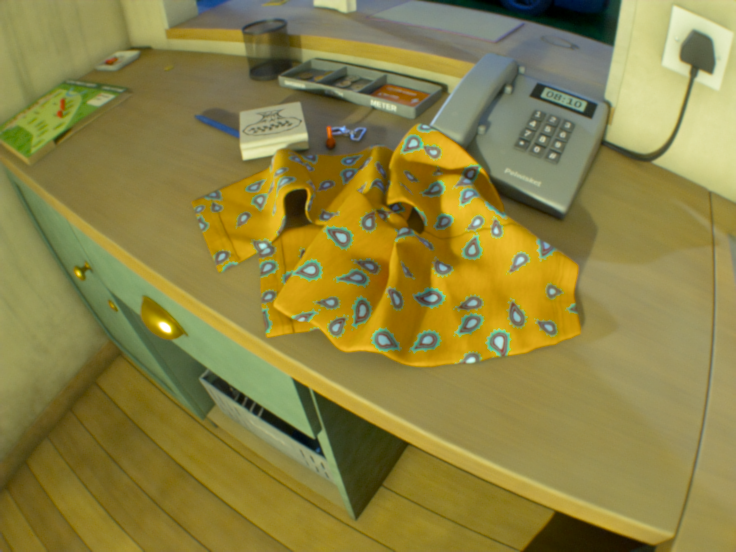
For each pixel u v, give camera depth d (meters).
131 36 1.010
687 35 0.368
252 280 0.419
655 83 0.464
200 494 1.103
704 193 0.491
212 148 0.590
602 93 0.557
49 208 0.674
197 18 0.944
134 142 0.630
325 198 0.490
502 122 0.518
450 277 0.396
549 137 0.492
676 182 0.507
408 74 0.689
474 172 0.486
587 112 0.500
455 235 0.436
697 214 0.461
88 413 1.268
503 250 0.406
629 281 0.394
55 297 1.127
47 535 0.938
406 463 1.166
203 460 1.179
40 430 1.162
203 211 0.486
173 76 0.814
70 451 1.163
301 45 0.761
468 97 0.500
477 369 0.344
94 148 0.636
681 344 0.338
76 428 1.225
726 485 0.236
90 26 0.893
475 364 0.347
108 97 0.743
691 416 0.288
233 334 0.399
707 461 0.257
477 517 1.038
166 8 0.877
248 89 0.720
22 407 1.084
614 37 3.743
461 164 0.491
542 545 0.955
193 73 0.810
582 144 0.478
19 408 1.072
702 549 0.206
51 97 0.824
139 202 0.517
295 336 0.374
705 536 0.212
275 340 0.372
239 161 0.561
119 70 0.910
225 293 0.410
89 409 1.279
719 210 0.466
